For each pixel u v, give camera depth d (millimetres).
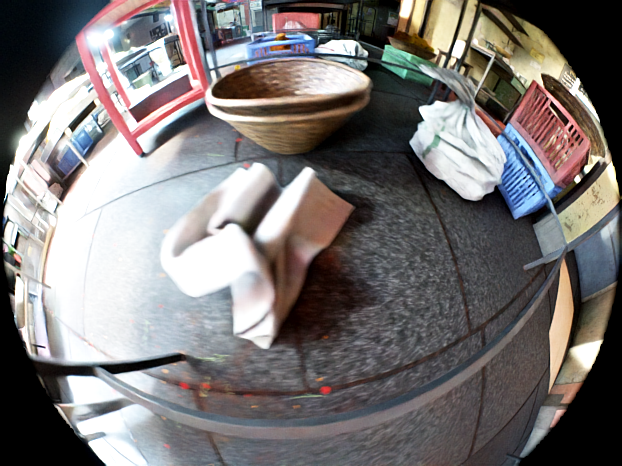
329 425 81
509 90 825
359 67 982
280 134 370
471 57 806
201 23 3498
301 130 360
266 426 80
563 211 236
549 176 226
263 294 287
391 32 2533
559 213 265
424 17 566
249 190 352
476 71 966
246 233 403
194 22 211
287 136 382
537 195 312
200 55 362
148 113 469
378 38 3158
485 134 295
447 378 94
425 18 574
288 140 407
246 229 393
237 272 226
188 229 309
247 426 77
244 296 303
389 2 1617
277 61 440
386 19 2274
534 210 470
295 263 363
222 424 75
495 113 1316
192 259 241
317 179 440
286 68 470
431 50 747
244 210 359
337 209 442
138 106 401
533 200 339
